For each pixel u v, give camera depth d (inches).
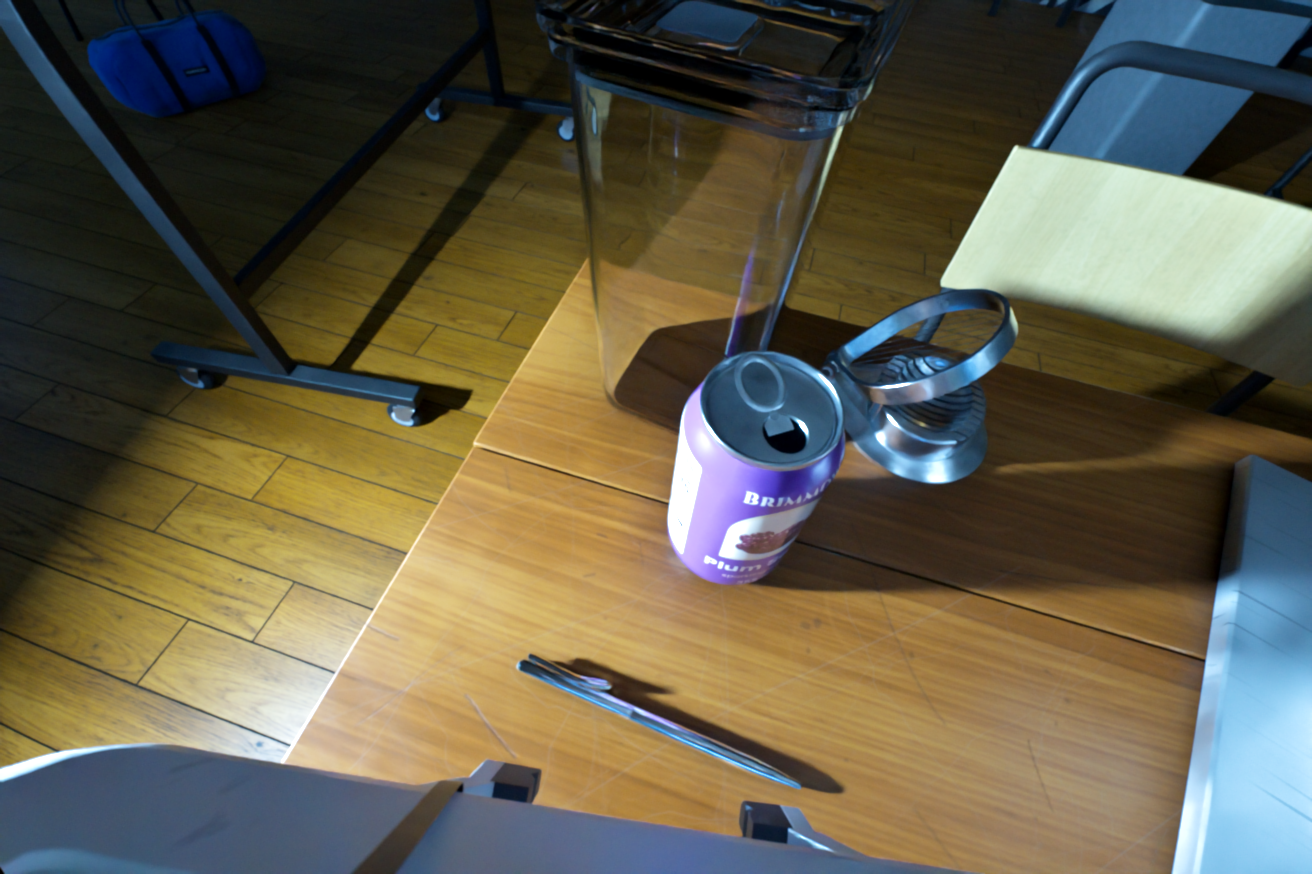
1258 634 10.93
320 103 79.20
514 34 97.46
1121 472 13.73
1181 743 10.17
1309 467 14.20
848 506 12.68
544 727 9.69
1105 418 14.74
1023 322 60.87
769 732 9.87
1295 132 94.88
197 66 71.85
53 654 35.64
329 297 56.35
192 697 34.77
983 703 10.37
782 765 9.58
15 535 40.02
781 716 10.04
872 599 11.43
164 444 45.23
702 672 10.40
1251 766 9.51
